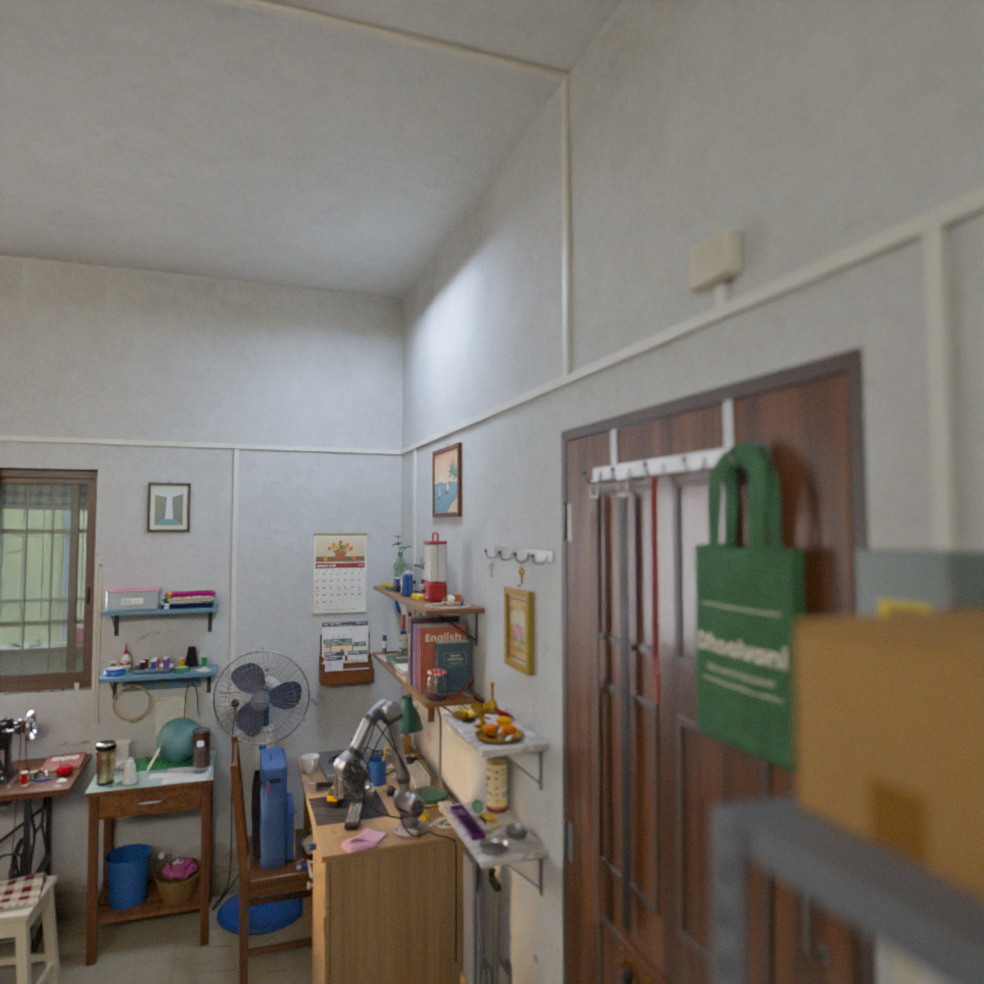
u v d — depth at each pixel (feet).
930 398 2.884
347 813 8.365
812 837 1.751
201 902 9.800
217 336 11.579
